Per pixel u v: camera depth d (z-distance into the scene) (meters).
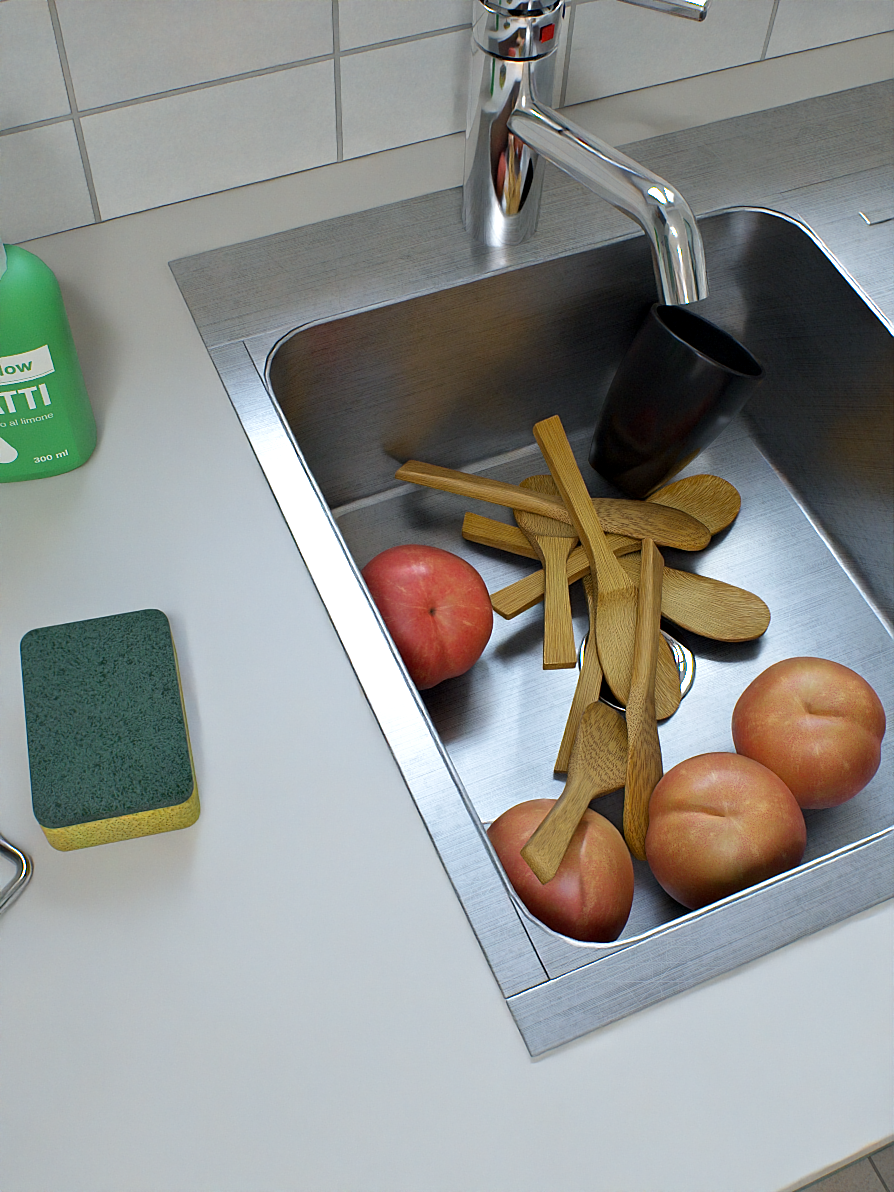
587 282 0.802
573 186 0.810
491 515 0.870
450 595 0.744
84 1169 0.497
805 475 0.876
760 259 0.831
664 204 0.595
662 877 0.697
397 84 0.790
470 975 0.544
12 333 0.590
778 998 0.543
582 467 0.895
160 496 0.673
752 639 0.810
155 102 0.733
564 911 0.650
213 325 0.735
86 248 0.770
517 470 0.891
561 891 0.651
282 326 0.737
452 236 0.782
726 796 0.680
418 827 0.579
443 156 0.826
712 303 0.863
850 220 0.803
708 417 0.811
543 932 0.552
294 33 0.735
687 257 0.596
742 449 0.909
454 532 0.861
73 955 0.542
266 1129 0.508
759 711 0.724
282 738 0.600
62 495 0.671
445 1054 0.526
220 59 0.729
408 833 0.577
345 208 0.796
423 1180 0.500
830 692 0.713
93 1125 0.506
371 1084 0.518
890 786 0.772
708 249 0.823
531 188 0.749
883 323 0.756
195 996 0.535
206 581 0.645
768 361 0.876
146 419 0.700
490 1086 0.520
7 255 0.589
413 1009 0.535
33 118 0.710
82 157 0.742
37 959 0.541
